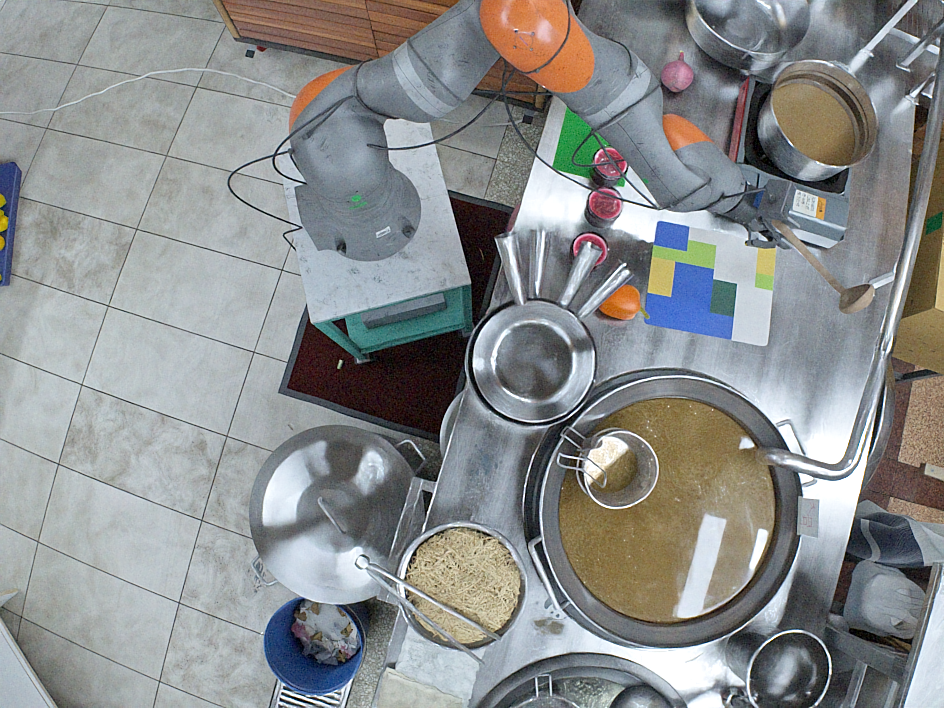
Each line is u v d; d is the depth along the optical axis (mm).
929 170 1306
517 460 1370
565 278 1425
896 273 1292
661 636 1258
